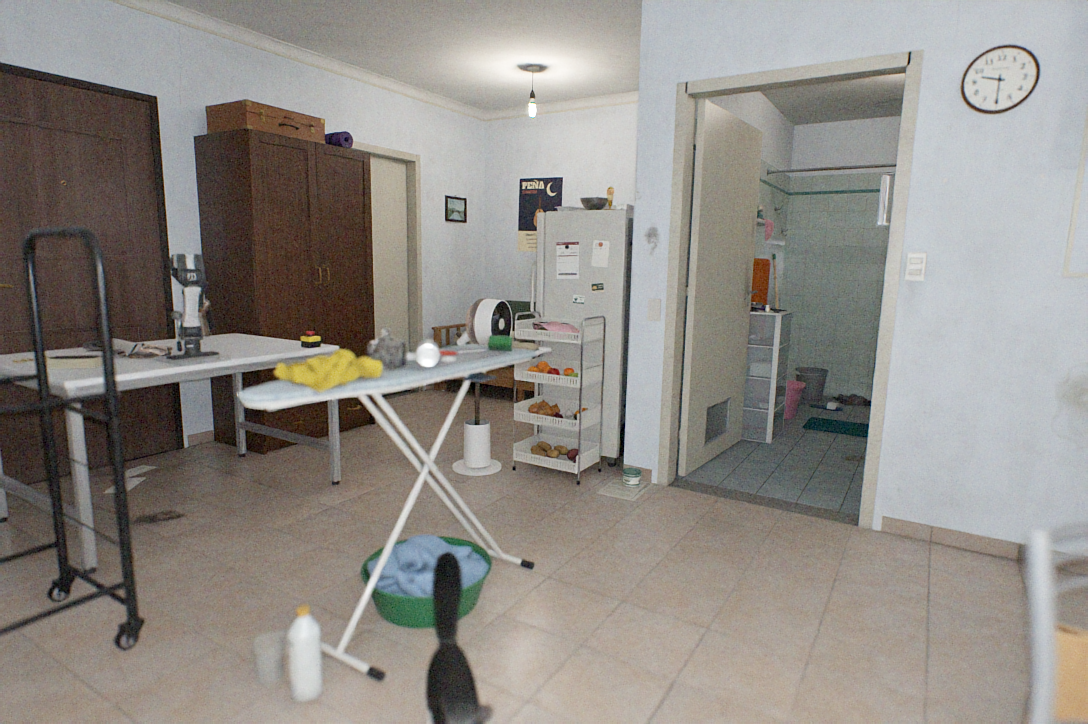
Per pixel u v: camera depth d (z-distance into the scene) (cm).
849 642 202.5
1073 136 235.7
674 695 176.2
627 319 357.1
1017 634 208.6
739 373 412.7
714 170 341.1
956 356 264.1
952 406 267.1
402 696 173.9
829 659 193.6
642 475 348.1
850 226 558.3
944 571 250.9
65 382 222.9
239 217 365.1
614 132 542.9
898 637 205.7
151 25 353.5
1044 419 251.1
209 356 273.8
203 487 327.2
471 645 197.4
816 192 569.3
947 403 267.9
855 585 238.7
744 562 255.5
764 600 226.9
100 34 333.1
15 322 314.6
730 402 403.5
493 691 176.5
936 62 254.8
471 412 497.7
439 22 378.2
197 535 271.2
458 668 145.9
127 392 362.1
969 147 252.7
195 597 222.1
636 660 191.4
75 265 334.0
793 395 486.9
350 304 425.5
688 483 346.0
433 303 575.7
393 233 539.8
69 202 328.8
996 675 187.4
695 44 304.0
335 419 329.8
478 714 122.8
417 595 204.8
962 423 266.0
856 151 548.5
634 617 214.5
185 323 266.9
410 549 212.4
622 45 412.6
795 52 281.5
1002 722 168.0
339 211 410.0
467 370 202.6
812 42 277.4
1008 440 258.3
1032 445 254.3
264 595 224.3
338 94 464.6
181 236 379.0
